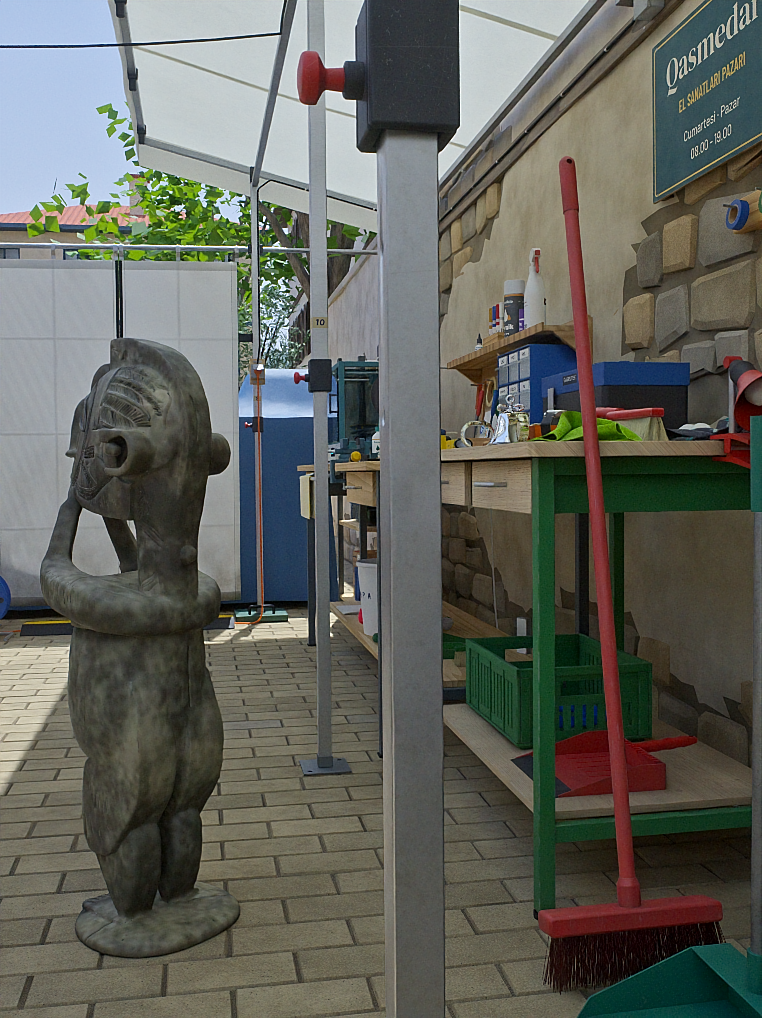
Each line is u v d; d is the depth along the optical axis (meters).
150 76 4.239
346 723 3.020
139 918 1.650
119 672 1.597
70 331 4.978
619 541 2.559
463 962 1.543
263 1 3.329
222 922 1.655
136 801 1.581
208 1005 1.422
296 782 2.447
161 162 5.051
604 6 2.940
